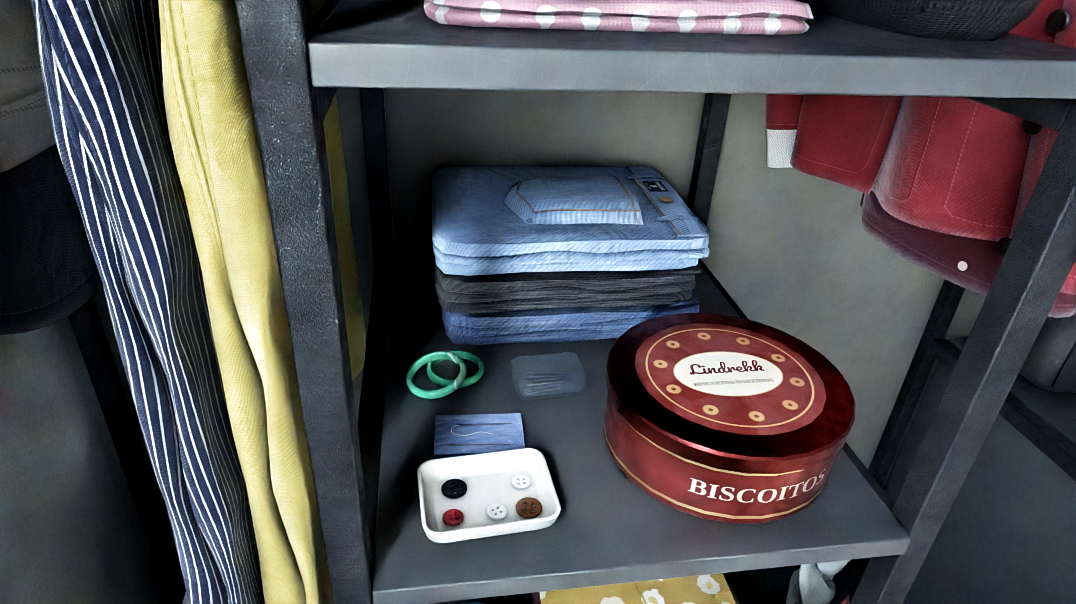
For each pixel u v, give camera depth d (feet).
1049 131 1.747
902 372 3.761
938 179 2.046
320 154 0.987
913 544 1.690
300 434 1.501
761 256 3.223
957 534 3.567
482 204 2.317
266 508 1.505
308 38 0.920
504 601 2.709
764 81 1.008
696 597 2.291
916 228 2.373
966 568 3.514
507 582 1.503
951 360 3.452
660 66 0.972
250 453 1.430
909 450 3.906
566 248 2.107
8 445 2.464
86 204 1.140
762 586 4.264
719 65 0.985
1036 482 3.085
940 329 3.556
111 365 2.959
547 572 1.517
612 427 1.807
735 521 1.649
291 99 0.930
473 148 2.740
